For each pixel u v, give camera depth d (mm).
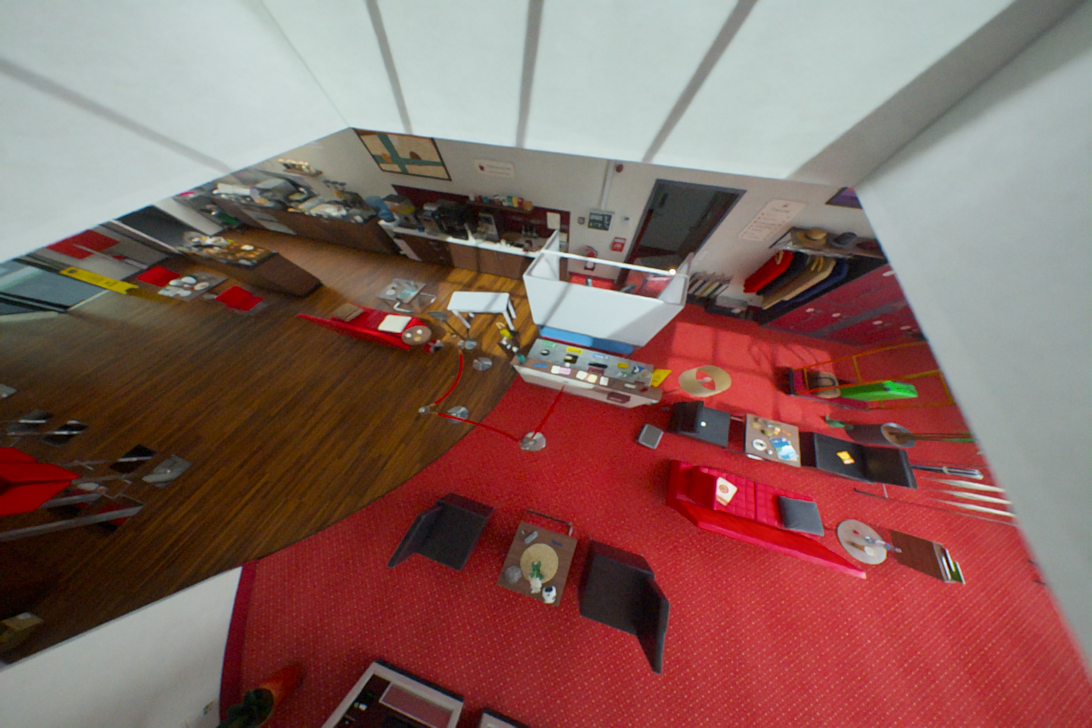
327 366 3647
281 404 3326
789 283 3346
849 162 1283
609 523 2645
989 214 789
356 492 2780
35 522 2606
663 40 1066
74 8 929
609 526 2631
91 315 4131
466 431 3155
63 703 1439
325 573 2408
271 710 1811
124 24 1017
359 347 3833
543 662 2112
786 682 2064
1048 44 815
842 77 1034
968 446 3110
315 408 3301
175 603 1921
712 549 2534
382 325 3435
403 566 2441
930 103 1038
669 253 4922
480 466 2936
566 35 1125
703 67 1108
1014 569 2470
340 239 4926
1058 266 624
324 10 1261
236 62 1292
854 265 2853
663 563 2471
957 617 2282
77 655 1523
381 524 2623
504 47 1216
